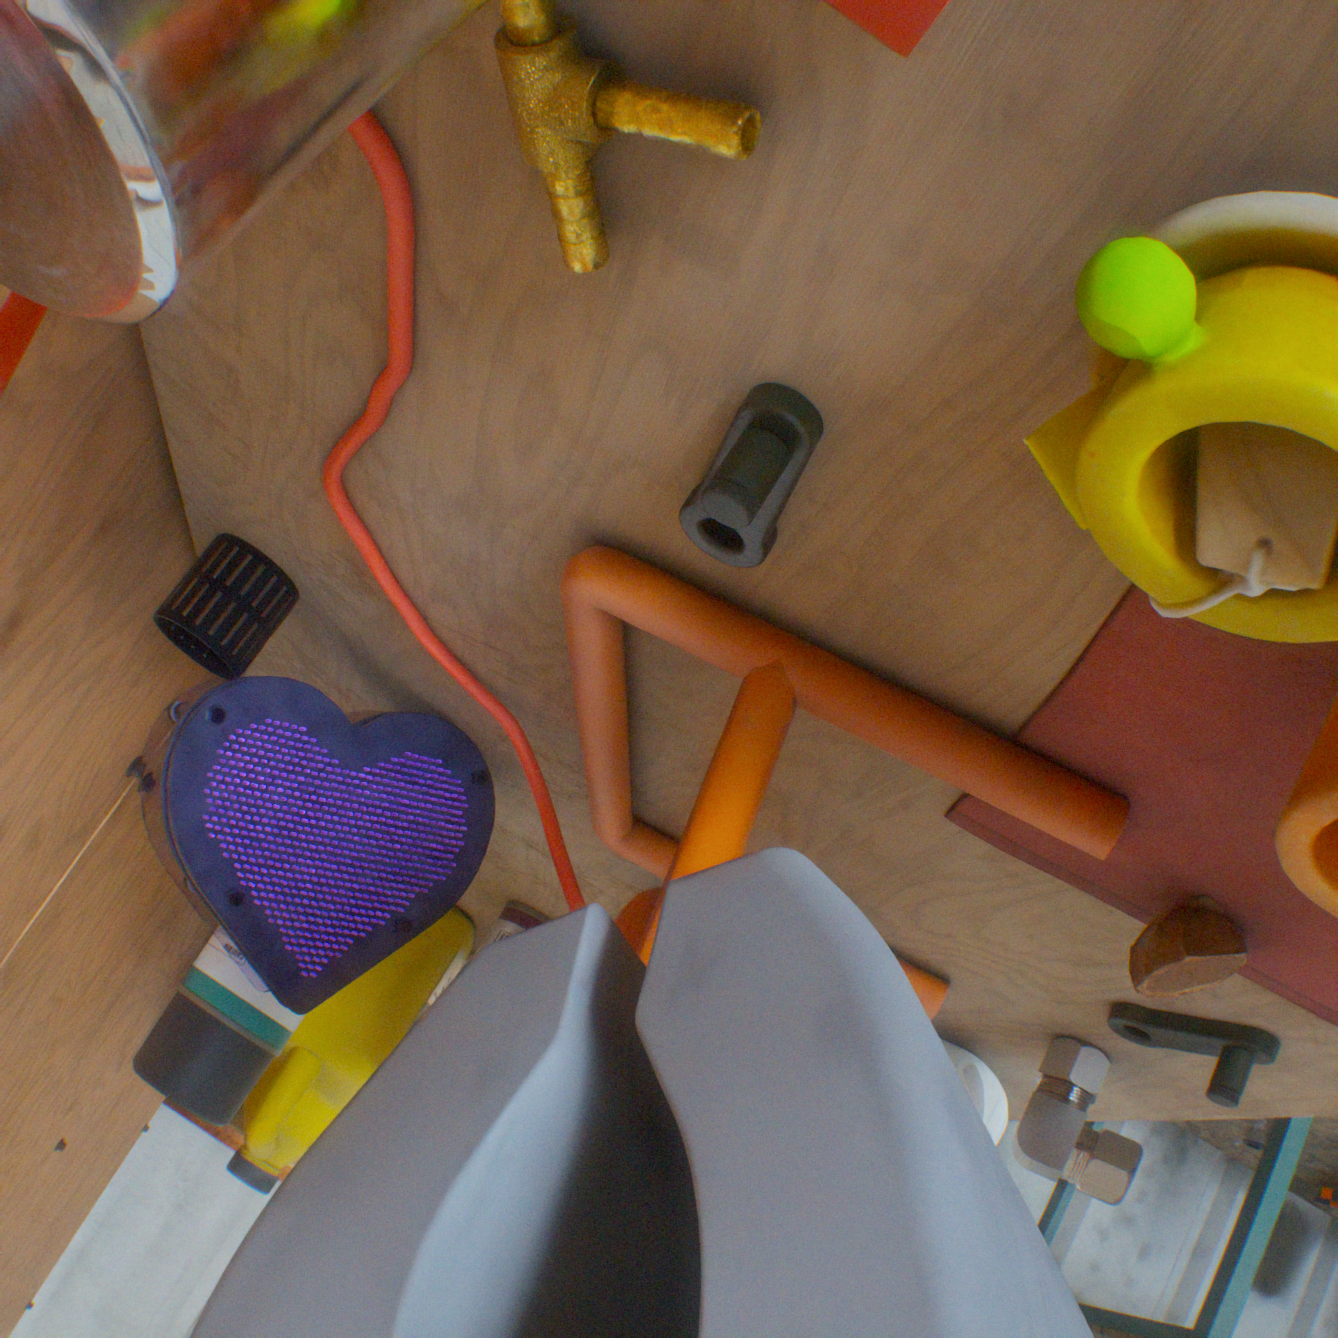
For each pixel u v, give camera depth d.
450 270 0.281
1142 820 0.316
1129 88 0.159
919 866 0.425
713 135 0.192
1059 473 0.188
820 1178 0.079
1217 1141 1.860
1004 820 0.352
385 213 0.275
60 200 0.094
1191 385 0.145
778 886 0.117
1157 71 0.154
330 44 0.096
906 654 0.316
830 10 0.174
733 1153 0.085
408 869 0.554
